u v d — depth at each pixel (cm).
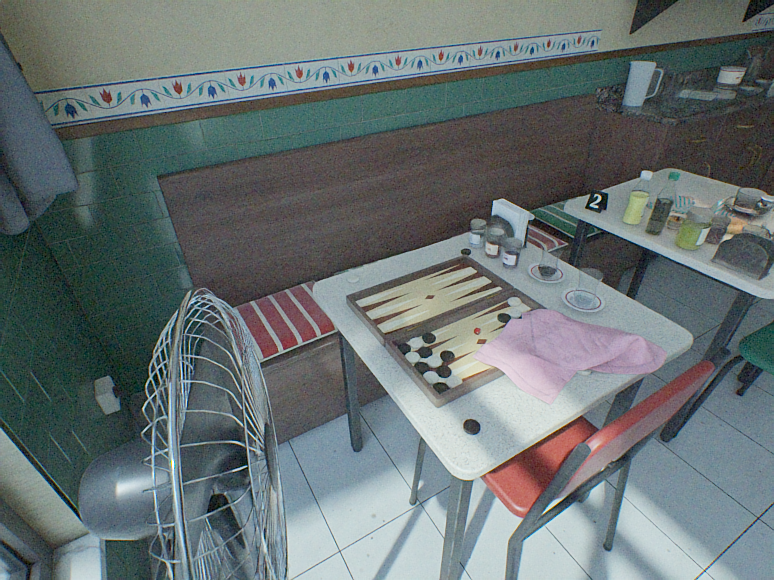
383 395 184.1
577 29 198.6
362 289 120.0
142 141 135.6
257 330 150.1
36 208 101.4
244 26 133.8
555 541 134.5
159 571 129.3
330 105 159.5
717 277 122.6
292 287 172.5
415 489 138.7
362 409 179.5
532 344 94.6
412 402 86.9
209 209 149.8
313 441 167.6
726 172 247.5
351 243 183.7
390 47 159.8
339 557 132.9
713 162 232.3
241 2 130.4
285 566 49.6
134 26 120.8
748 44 271.7
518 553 132.0
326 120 161.6
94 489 42.9
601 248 212.8
